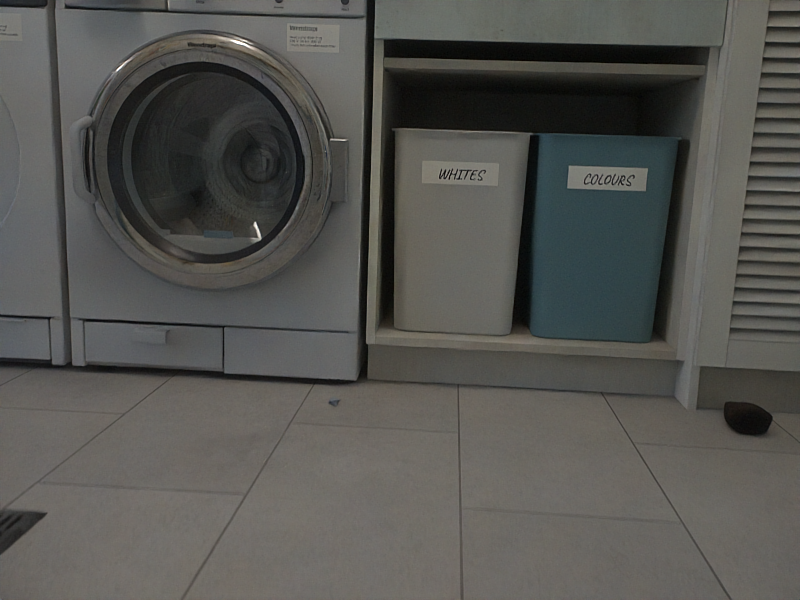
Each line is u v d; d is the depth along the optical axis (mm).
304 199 1515
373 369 1686
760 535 1048
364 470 1207
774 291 1502
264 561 933
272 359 1627
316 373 1626
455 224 1614
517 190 1594
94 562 920
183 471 1181
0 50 1548
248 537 988
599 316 1634
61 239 1622
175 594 859
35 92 1558
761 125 1445
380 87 1530
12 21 1536
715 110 1482
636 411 1542
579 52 1715
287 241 1529
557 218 1597
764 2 1401
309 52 1508
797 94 1433
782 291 1501
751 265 1493
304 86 1488
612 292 1621
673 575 937
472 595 877
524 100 2049
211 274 1552
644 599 884
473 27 1479
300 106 1481
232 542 975
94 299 1627
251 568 916
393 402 1540
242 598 856
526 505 1107
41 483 1125
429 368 1677
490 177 1588
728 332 1511
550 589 896
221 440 1310
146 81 1503
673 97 1704
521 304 1905
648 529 1051
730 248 1482
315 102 1494
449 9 1476
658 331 1727
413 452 1287
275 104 1503
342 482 1160
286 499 1098
